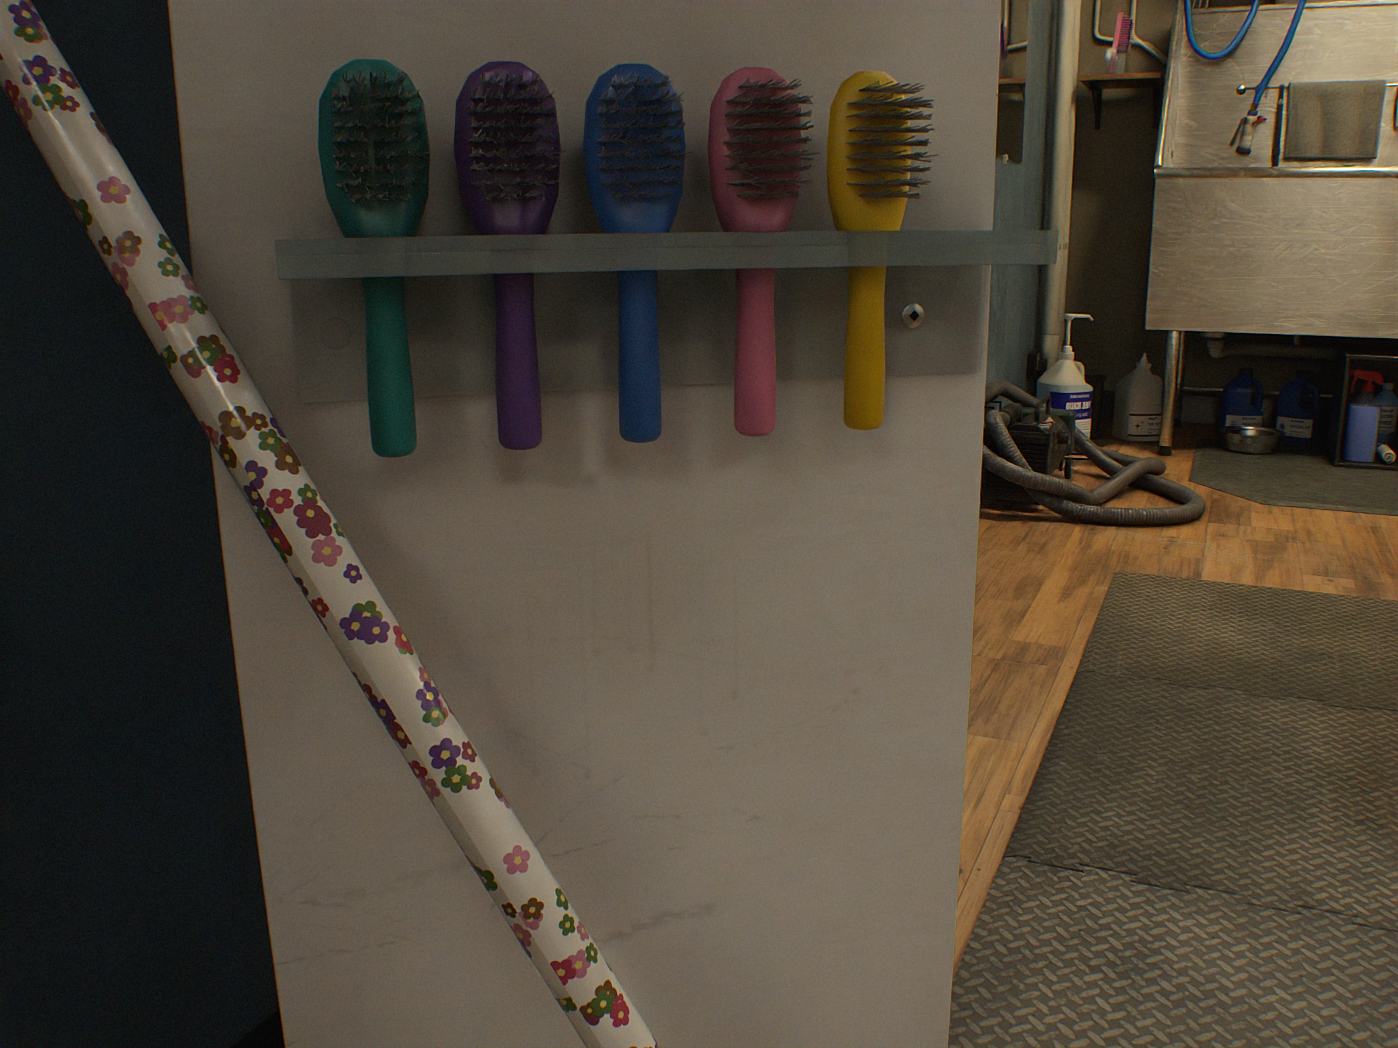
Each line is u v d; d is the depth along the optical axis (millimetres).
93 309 702
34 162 655
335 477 461
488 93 400
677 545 505
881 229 443
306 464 456
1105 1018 1022
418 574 479
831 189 443
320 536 402
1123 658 1882
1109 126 4056
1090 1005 1040
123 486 735
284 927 499
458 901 518
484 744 504
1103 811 1391
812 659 536
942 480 531
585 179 459
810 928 571
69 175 384
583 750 516
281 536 401
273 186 429
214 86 416
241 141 423
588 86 451
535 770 513
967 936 1166
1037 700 1746
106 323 711
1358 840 1309
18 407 663
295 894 497
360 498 465
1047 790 1446
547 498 485
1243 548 2547
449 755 412
